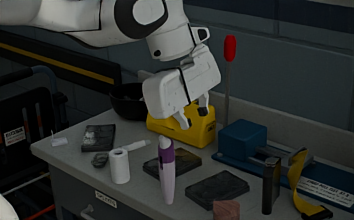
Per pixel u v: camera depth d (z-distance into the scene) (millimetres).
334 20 1251
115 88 1666
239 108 1512
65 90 2136
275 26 1372
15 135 1900
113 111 1695
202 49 1106
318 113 1366
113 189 1289
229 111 1541
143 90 999
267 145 1425
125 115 1602
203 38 1063
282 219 1144
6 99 1839
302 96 1383
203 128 1425
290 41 1356
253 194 1238
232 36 1336
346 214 1148
